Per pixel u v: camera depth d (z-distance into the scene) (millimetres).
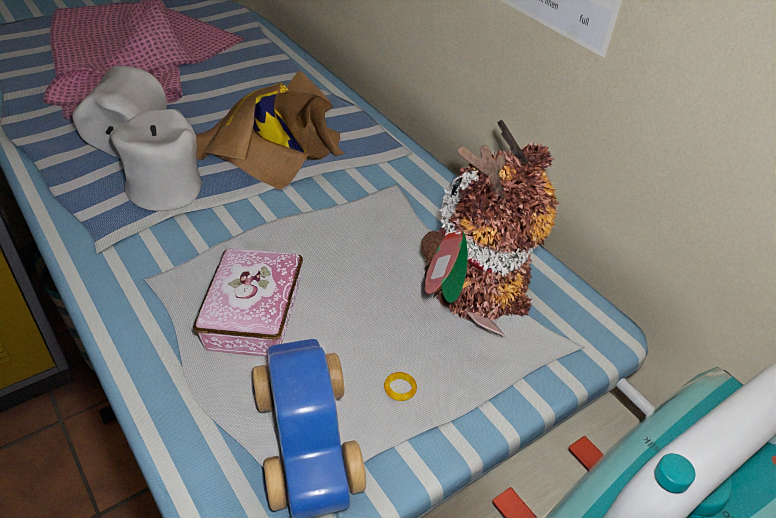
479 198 468
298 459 419
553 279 603
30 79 802
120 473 1366
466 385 511
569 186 619
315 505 409
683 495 325
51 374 1455
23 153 697
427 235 548
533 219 482
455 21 667
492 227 481
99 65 816
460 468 464
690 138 496
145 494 1339
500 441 481
